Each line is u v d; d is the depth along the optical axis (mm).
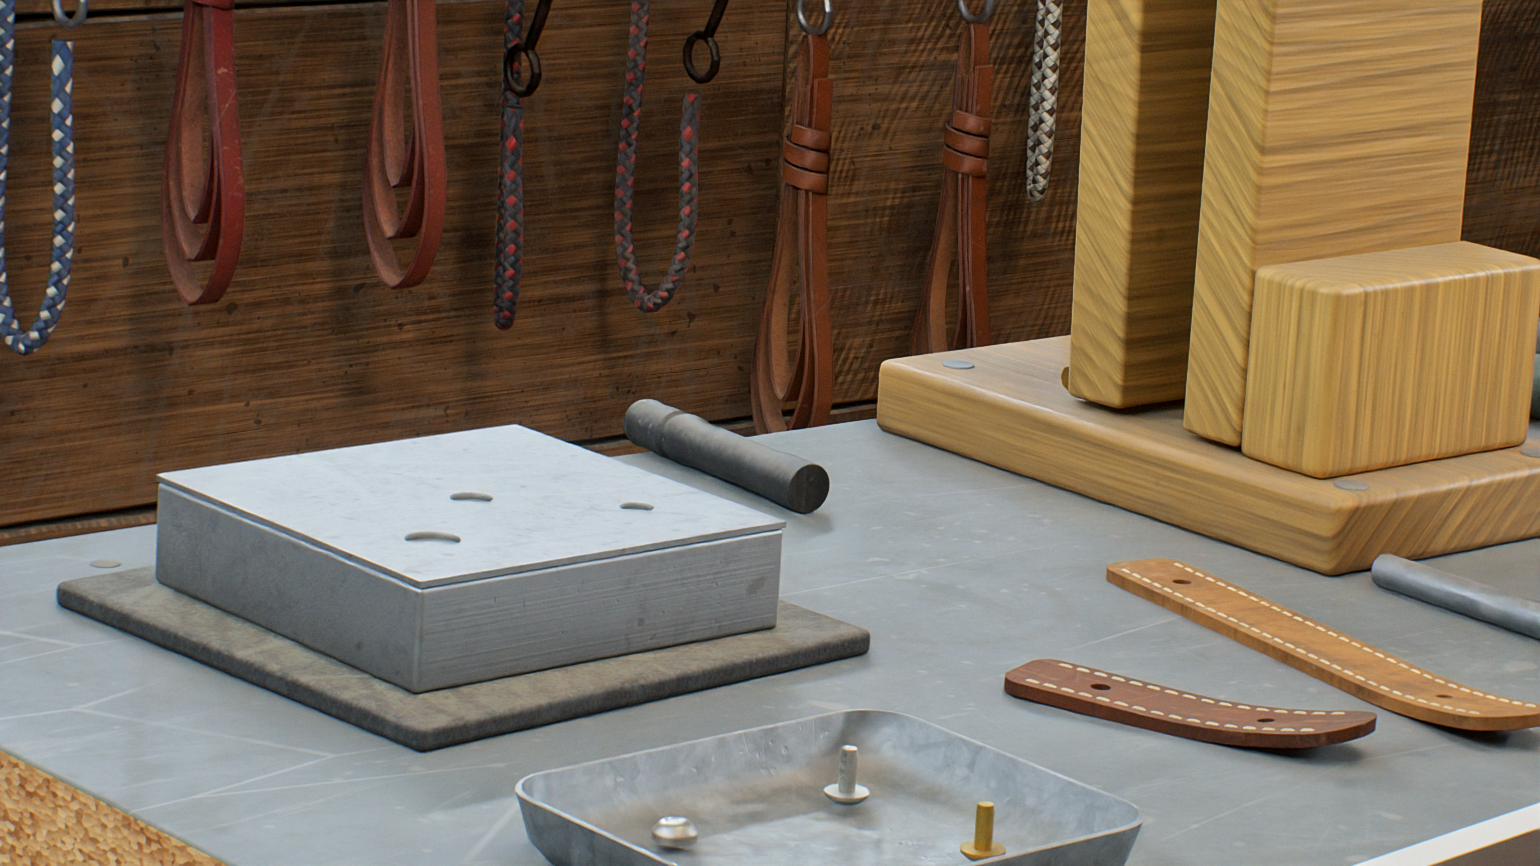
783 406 2850
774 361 2750
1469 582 1075
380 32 2584
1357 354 1114
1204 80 1167
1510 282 1149
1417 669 1019
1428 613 1077
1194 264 1175
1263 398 1126
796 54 2799
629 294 2689
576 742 936
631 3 2705
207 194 2420
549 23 2665
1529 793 945
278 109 2547
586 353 2735
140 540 1068
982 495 1160
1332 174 1139
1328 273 1120
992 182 2936
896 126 2869
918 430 1209
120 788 890
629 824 880
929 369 1210
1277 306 1120
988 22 2905
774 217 2819
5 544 2482
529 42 2553
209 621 985
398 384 2643
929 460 1193
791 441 1204
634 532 985
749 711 965
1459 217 1176
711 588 991
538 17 2545
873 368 2897
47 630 992
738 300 2809
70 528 2509
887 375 1216
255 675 959
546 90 2674
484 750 927
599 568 968
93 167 2472
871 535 1114
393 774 909
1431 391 1136
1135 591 1076
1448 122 1165
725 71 2765
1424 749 971
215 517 992
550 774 873
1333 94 1133
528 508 999
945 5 2877
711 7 2748
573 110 2691
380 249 2541
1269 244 1128
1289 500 1109
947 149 2803
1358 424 1120
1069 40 2958
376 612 949
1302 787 939
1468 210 3269
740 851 870
